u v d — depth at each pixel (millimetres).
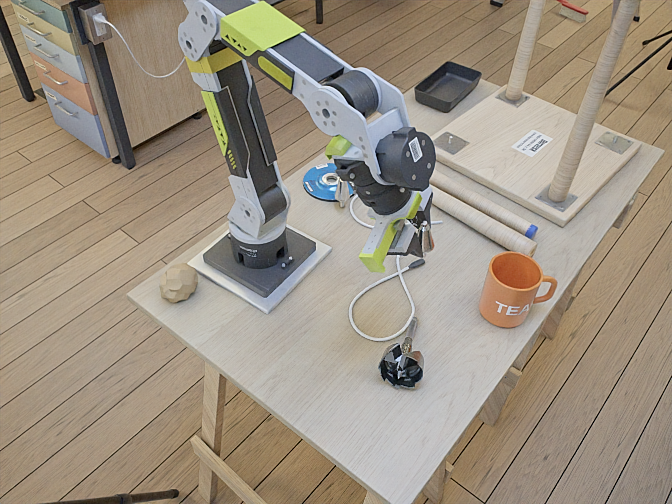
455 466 1572
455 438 835
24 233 2137
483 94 1456
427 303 1001
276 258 1015
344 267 1054
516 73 1349
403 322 973
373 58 3052
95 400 1685
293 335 951
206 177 2372
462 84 1481
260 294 992
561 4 3425
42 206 2237
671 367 1798
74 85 2166
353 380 896
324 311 986
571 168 1091
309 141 2550
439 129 1351
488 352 936
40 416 1648
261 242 972
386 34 3235
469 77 1484
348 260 1066
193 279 990
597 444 1622
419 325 970
